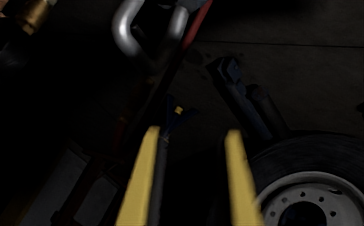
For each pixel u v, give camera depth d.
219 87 2.832
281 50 2.251
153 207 0.086
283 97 2.596
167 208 6.339
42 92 4.553
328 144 2.493
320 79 2.306
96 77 3.601
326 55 2.136
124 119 0.727
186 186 5.000
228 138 0.105
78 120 4.792
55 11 2.998
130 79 3.338
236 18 2.203
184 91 3.098
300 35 2.100
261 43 2.281
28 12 0.549
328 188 2.377
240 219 0.082
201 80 2.862
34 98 4.849
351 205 2.297
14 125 6.356
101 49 3.147
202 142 3.717
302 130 2.811
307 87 2.412
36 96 4.757
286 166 2.549
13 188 5.603
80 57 3.422
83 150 5.658
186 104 3.255
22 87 4.716
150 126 3.961
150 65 0.741
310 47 2.138
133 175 0.093
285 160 2.563
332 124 2.603
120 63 3.193
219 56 2.542
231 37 2.346
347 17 1.888
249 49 2.362
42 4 0.558
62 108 4.695
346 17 1.890
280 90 2.550
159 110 3.572
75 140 5.540
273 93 2.608
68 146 5.549
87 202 5.917
